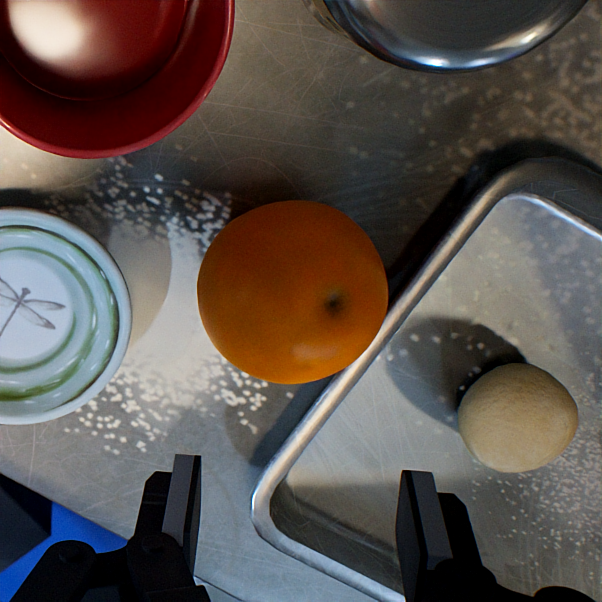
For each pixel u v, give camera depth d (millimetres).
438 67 303
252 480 448
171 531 228
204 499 453
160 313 417
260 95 380
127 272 410
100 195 399
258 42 373
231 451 443
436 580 205
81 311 407
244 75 378
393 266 404
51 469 451
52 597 209
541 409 389
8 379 420
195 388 431
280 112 382
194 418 437
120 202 399
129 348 424
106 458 448
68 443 446
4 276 404
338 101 380
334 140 386
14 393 419
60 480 453
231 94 381
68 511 1291
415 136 383
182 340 421
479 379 411
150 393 432
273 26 370
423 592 218
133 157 393
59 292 405
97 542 1307
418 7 294
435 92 376
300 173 391
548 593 199
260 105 382
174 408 436
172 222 401
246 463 445
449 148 384
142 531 235
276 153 389
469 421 405
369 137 384
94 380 406
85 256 392
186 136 388
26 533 1188
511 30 296
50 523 1208
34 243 396
